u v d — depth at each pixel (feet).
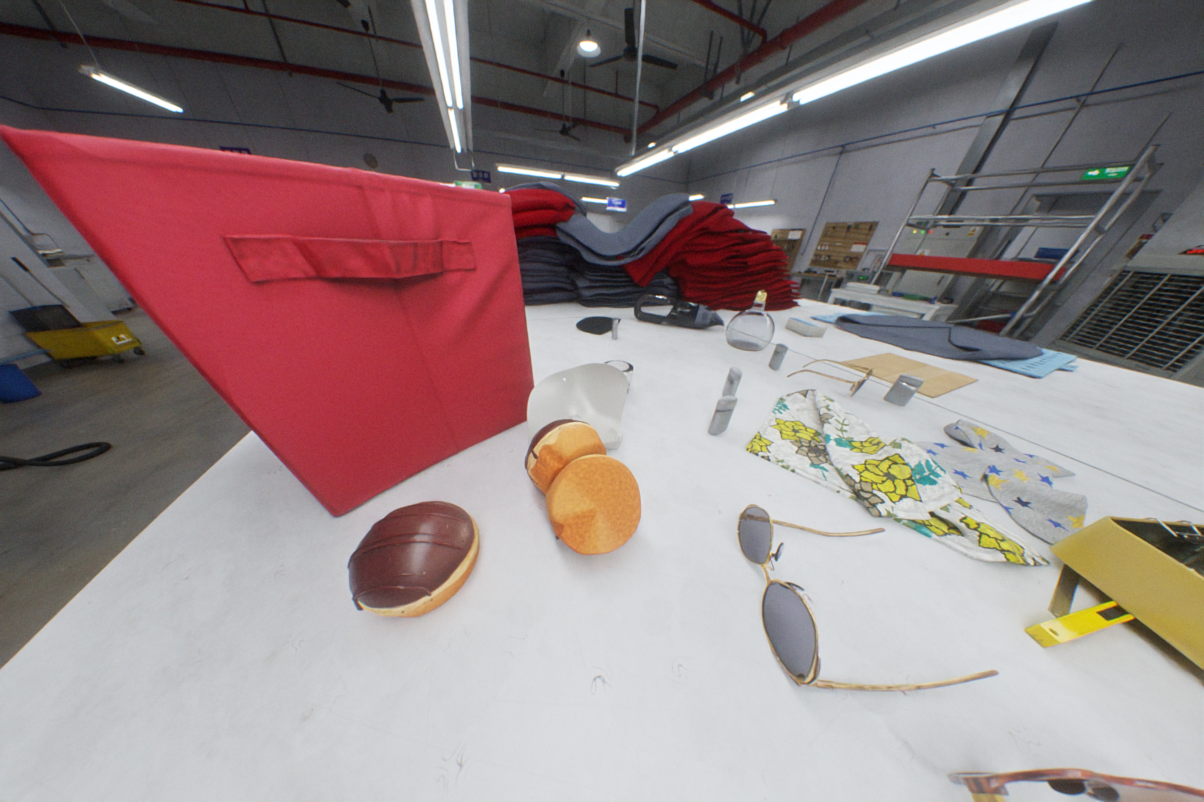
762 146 20.231
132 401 6.283
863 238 15.930
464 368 0.978
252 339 0.554
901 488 0.947
